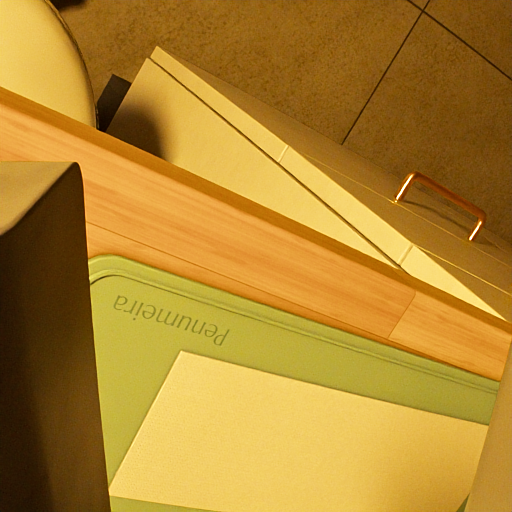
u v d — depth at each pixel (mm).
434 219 912
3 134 242
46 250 66
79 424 83
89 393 89
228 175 791
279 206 708
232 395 321
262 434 338
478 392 386
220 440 330
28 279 60
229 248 295
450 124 1436
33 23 597
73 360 79
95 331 284
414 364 358
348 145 1368
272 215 317
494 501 56
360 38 1284
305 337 325
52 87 621
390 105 1366
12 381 59
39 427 65
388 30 1298
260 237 298
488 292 565
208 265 294
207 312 300
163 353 300
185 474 331
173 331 297
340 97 1320
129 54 1145
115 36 1124
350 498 381
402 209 788
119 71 1150
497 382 390
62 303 73
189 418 318
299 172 704
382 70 1328
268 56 1235
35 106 262
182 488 334
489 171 1524
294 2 1210
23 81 602
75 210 78
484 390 387
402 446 379
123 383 299
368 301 334
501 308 525
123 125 1036
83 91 646
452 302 371
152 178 270
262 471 348
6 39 585
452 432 390
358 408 354
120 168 264
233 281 302
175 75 968
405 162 1433
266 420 335
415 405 371
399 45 1319
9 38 586
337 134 1350
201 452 328
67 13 1079
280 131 831
